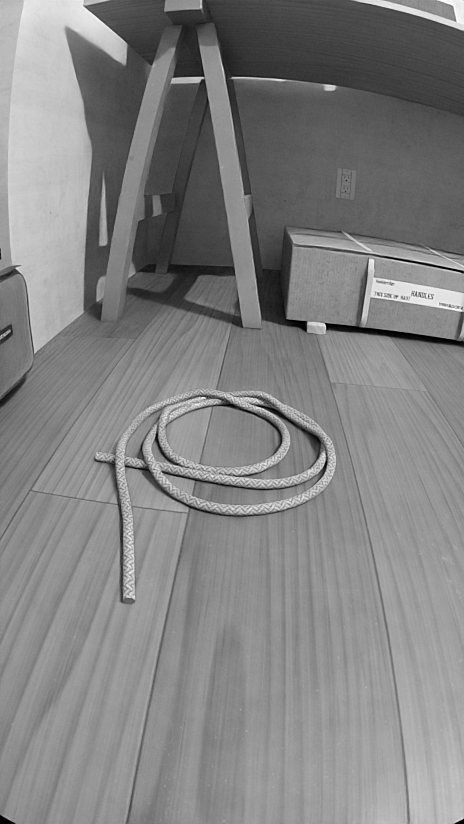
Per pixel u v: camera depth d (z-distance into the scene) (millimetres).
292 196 1310
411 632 283
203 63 591
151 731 210
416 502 425
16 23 367
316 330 867
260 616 303
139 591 317
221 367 699
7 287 489
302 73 960
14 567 319
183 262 1460
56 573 322
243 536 381
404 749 192
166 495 424
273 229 1377
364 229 1345
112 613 295
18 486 413
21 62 428
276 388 643
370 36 584
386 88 963
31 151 565
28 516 377
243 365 710
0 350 487
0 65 411
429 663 254
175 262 1461
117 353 734
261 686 248
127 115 966
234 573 342
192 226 1389
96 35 624
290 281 838
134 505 408
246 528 390
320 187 1283
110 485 431
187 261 1457
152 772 181
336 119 1146
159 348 759
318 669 260
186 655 268
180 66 937
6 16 355
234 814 157
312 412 585
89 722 208
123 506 392
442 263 812
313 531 389
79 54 593
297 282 838
